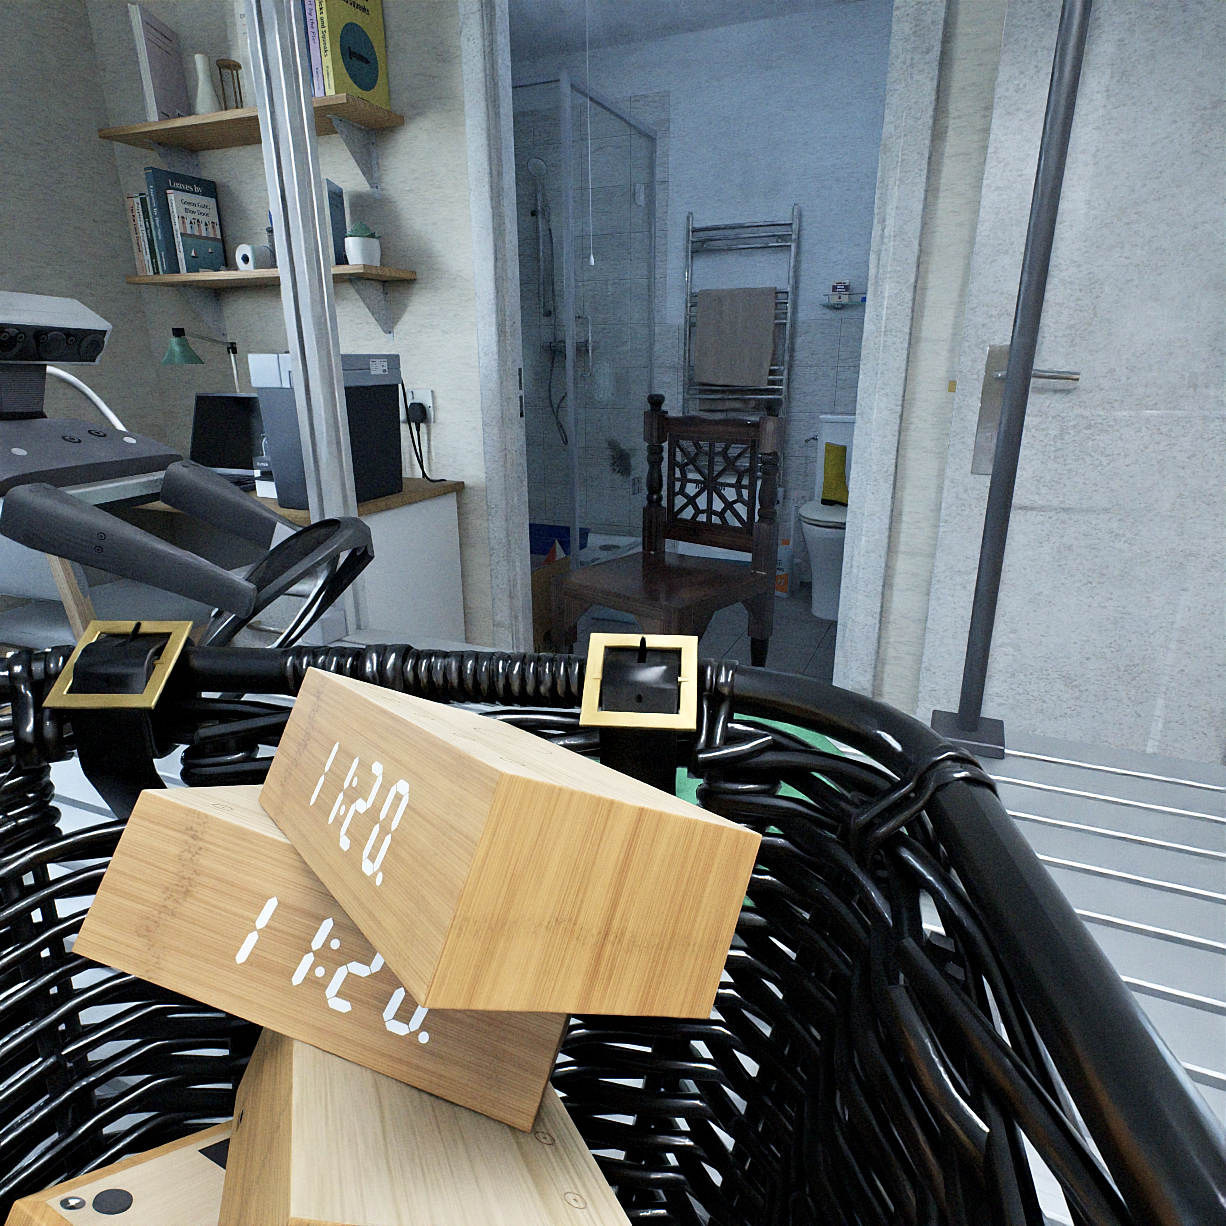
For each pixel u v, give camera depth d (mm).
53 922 286
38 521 350
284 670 286
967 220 1527
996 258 1335
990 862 172
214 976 194
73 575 1641
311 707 220
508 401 2055
